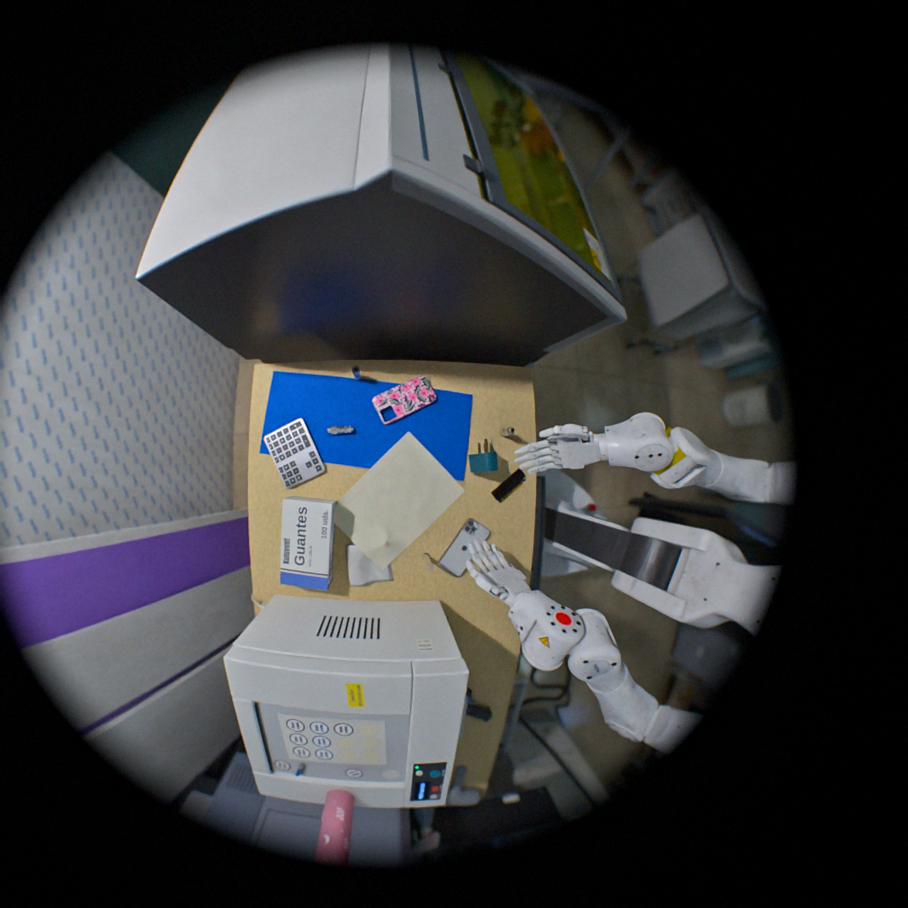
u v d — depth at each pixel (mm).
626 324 1444
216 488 1293
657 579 426
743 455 1401
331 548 603
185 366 1071
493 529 641
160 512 955
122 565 626
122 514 783
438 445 645
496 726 615
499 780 933
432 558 639
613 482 1405
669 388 1426
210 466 1255
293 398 652
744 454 1401
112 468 753
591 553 624
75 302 553
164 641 696
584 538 667
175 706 662
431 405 649
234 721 896
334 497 646
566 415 1422
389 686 363
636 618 1366
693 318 951
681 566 395
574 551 689
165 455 991
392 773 364
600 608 1374
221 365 1302
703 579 311
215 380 1268
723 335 1170
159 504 953
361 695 362
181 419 1072
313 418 649
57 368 537
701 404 1420
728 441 1407
